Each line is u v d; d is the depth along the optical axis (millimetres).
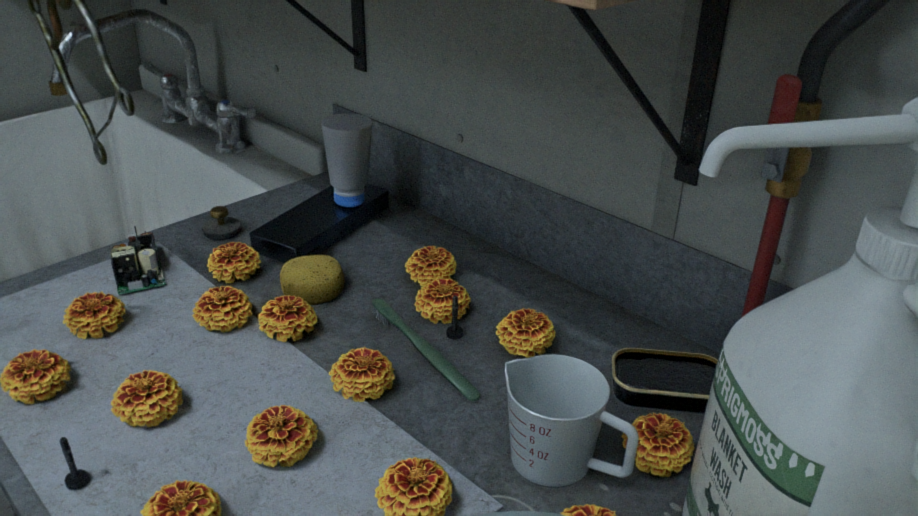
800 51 605
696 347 768
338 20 1024
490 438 651
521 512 470
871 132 368
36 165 1418
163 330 774
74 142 1455
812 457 404
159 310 805
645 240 778
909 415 395
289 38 1124
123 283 842
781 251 678
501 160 894
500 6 813
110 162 1517
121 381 703
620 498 594
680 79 688
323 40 1064
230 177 1183
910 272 393
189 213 1333
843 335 411
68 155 1455
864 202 610
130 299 822
